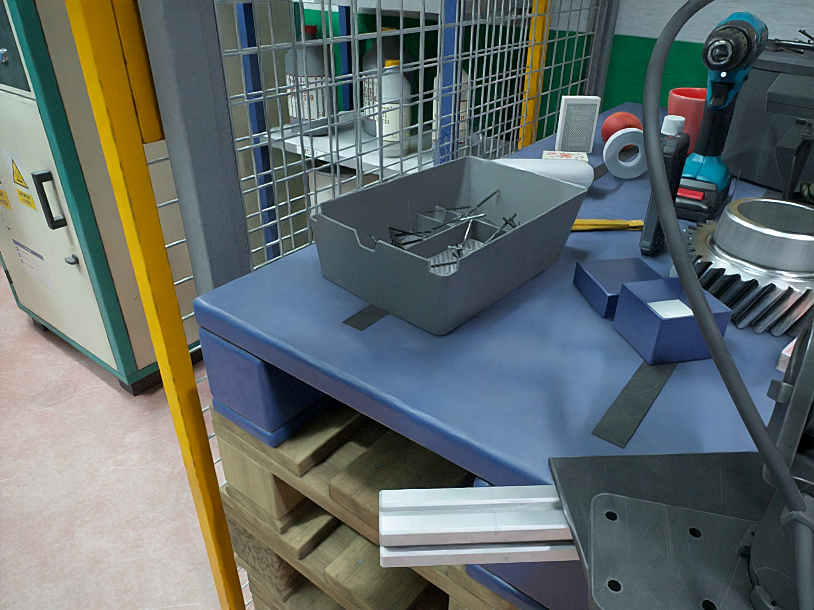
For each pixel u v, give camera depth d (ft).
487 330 1.752
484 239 2.223
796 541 0.728
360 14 5.865
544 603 1.421
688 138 2.069
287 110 6.091
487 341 1.702
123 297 5.295
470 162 2.377
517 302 1.896
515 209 2.257
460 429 1.385
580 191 2.086
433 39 5.485
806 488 0.747
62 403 5.741
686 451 1.334
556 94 4.989
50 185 4.827
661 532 0.960
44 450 5.201
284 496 2.187
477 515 1.049
